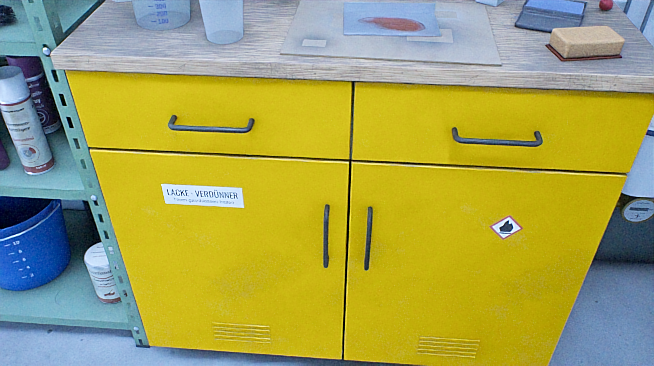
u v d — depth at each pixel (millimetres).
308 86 953
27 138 1203
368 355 1403
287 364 1511
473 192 1063
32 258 1516
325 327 1349
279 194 1105
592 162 1000
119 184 1123
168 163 1080
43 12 967
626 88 897
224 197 1121
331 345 1390
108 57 939
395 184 1066
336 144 1021
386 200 1092
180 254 1234
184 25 1036
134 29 1021
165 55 938
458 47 953
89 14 1128
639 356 1531
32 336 1582
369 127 993
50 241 1538
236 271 1253
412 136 997
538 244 1130
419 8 1058
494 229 1115
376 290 1253
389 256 1185
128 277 1381
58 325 1611
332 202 1106
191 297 1321
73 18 1087
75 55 942
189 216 1161
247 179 1088
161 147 1058
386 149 1019
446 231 1129
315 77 930
